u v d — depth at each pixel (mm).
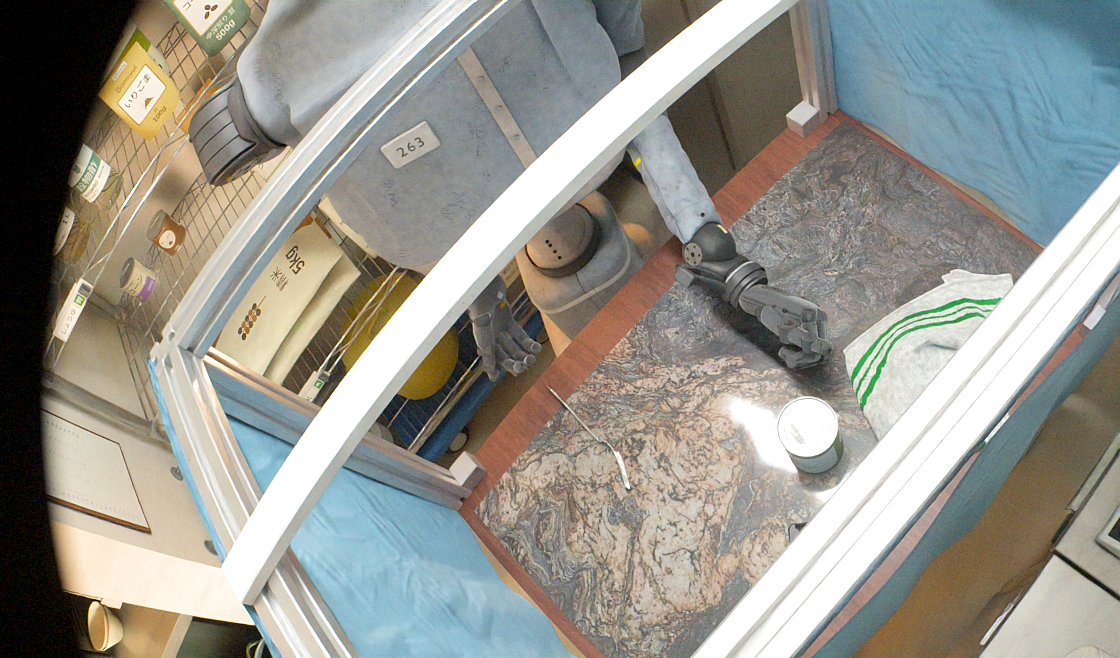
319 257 1213
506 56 691
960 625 1846
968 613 1855
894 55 997
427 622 650
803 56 1071
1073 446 1981
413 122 678
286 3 525
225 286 463
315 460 392
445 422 1837
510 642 804
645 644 965
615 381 1075
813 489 1030
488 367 1022
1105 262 448
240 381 530
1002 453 561
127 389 900
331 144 494
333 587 523
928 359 1018
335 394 405
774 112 1730
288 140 612
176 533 807
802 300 971
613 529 1011
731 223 1152
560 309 1189
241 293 484
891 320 1083
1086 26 719
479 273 430
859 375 1056
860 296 1114
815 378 1077
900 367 1005
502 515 1014
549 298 1167
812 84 1119
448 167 755
